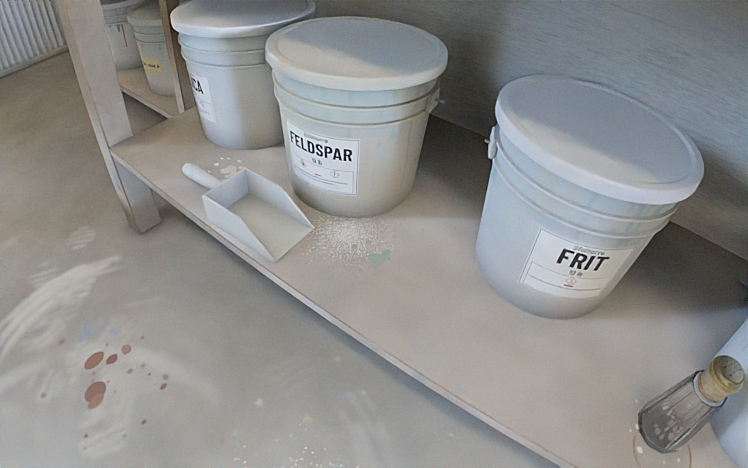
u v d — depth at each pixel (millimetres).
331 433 632
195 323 759
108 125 734
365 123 537
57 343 681
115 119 742
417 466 602
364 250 609
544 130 432
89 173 1063
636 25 625
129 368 671
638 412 439
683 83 624
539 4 707
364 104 517
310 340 758
